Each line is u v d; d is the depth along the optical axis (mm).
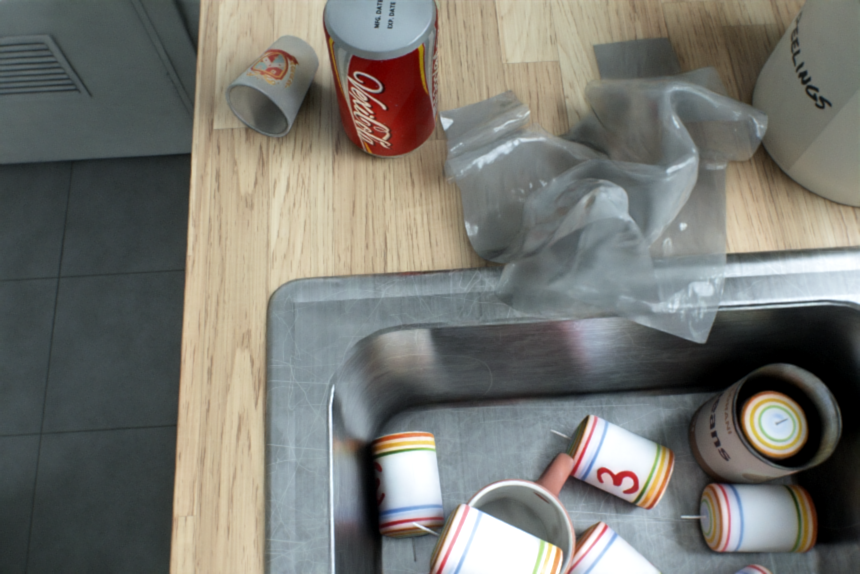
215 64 570
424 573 604
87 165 1574
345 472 511
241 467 466
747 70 568
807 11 475
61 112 1413
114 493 1344
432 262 514
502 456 637
